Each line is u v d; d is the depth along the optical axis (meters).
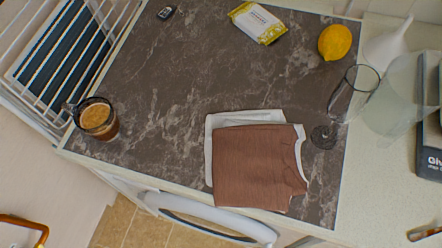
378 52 0.697
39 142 0.910
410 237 0.534
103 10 1.048
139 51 0.766
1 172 0.801
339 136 0.634
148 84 0.718
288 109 0.670
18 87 0.734
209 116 0.646
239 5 0.825
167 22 0.808
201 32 0.785
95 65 0.986
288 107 0.672
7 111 0.772
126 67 0.744
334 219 0.559
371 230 0.549
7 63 0.737
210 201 0.589
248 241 1.049
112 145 0.649
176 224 1.444
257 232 0.828
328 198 0.577
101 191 1.360
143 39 0.784
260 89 0.697
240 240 1.087
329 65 0.719
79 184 1.175
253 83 0.705
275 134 0.611
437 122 0.594
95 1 0.935
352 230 0.551
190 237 1.413
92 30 0.935
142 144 0.647
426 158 0.575
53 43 0.802
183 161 0.625
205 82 0.713
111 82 0.726
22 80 0.736
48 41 0.785
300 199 0.579
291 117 0.660
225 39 0.771
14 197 0.867
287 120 0.657
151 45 0.773
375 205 0.569
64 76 0.865
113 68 0.745
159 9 0.832
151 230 1.436
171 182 0.607
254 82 0.706
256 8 0.777
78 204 1.203
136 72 0.736
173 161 0.626
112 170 0.626
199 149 0.636
